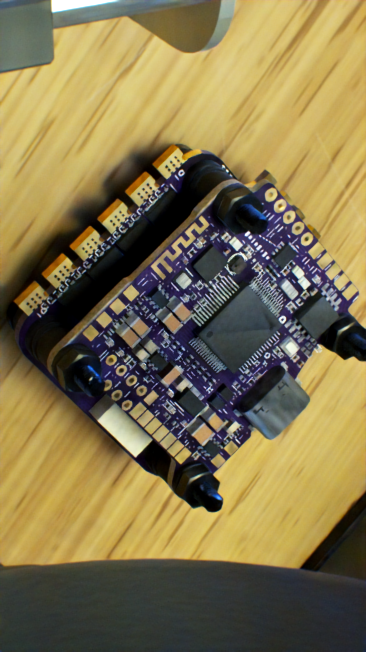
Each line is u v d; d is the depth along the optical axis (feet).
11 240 0.834
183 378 0.841
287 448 0.974
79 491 0.917
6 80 0.797
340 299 0.871
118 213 0.822
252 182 0.855
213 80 0.849
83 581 0.232
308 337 0.868
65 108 0.818
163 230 0.834
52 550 0.926
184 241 0.811
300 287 0.855
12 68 0.499
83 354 0.799
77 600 0.227
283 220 0.833
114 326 0.812
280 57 0.862
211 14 0.571
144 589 0.229
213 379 0.852
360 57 0.885
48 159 0.825
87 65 0.814
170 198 0.828
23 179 0.823
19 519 0.907
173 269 0.815
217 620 0.220
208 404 0.859
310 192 0.906
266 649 0.214
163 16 0.601
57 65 0.806
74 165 0.833
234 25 0.842
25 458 0.892
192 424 0.859
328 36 0.870
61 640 0.215
